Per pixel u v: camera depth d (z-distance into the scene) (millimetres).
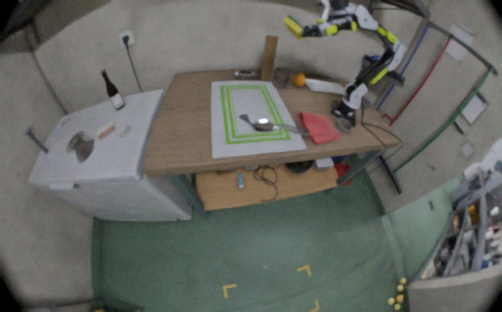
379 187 1290
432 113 644
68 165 336
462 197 1161
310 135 521
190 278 812
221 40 641
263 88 691
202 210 954
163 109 536
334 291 817
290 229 1138
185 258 897
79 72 432
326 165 1174
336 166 1522
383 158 1181
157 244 910
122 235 866
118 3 281
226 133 491
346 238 1108
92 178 350
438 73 491
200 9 474
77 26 230
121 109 558
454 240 738
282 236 1099
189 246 958
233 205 997
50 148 342
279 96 665
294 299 789
